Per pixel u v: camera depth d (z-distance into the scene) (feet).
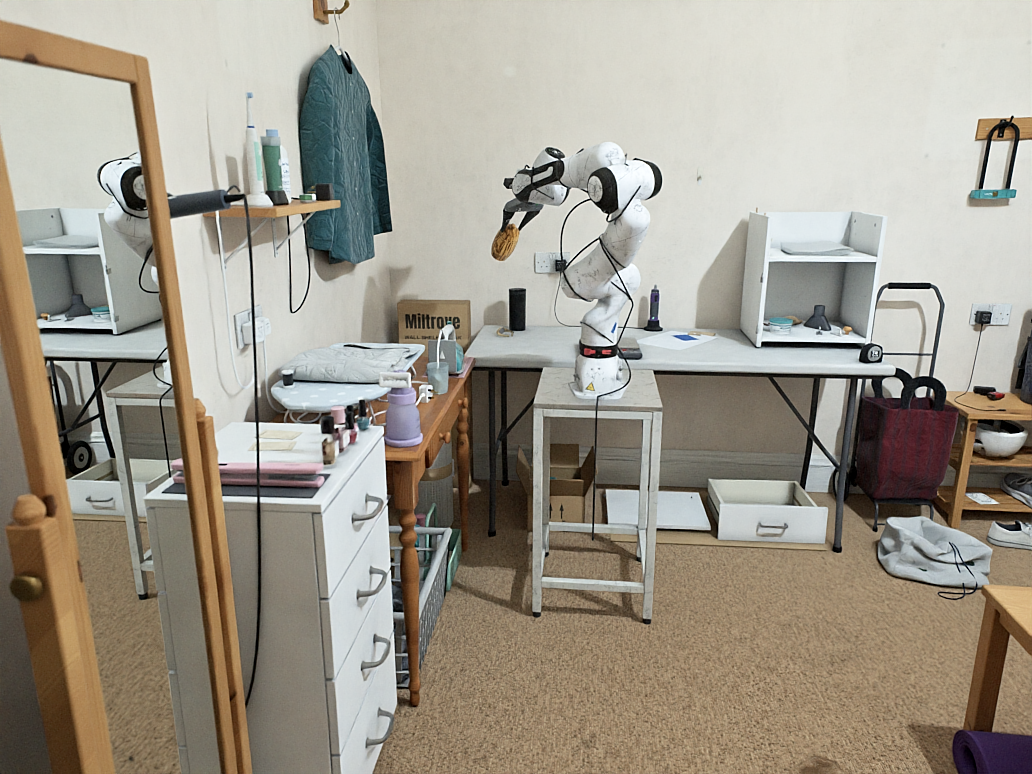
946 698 6.820
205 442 4.007
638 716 6.561
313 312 7.840
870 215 9.156
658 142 10.003
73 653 3.009
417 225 10.606
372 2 9.730
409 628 6.432
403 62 10.032
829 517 10.258
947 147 9.704
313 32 7.698
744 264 10.331
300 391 6.243
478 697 6.793
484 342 9.721
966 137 9.653
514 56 9.881
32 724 4.000
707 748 6.212
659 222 10.283
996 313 10.176
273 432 5.540
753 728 6.433
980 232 9.945
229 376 6.027
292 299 7.274
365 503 5.255
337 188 7.599
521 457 10.343
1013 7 9.226
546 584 7.860
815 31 9.480
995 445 9.709
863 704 6.729
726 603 8.242
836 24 9.438
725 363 8.695
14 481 3.811
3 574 3.762
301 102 7.408
